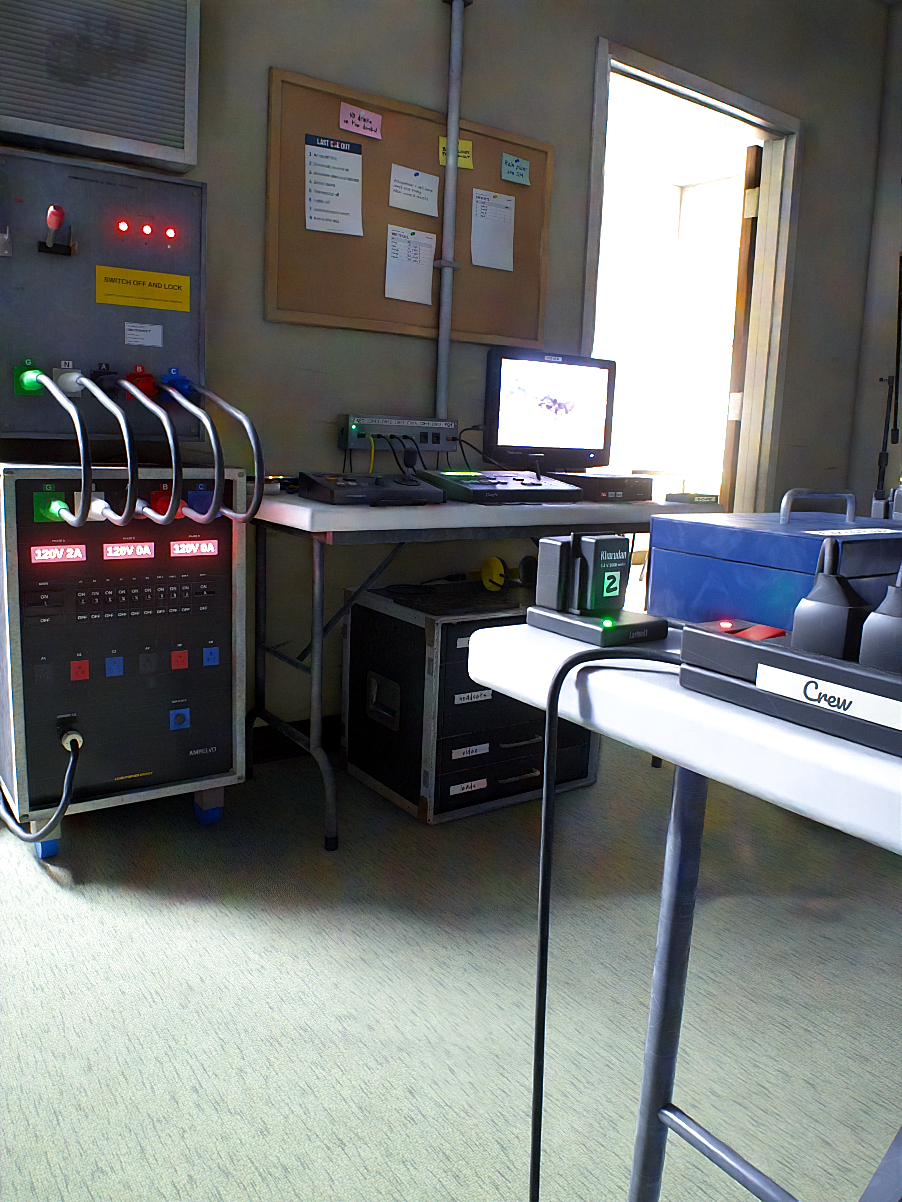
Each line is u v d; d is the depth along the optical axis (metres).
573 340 2.809
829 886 1.855
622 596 0.708
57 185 1.765
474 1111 1.189
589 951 1.589
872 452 3.700
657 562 0.764
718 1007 1.436
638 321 6.285
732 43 2.999
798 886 1.852
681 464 5.621
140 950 1.526
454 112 2.386
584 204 2.746
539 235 2.654
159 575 1.843
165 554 1.843
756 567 0.683
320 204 2.250
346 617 2.334
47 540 1.706
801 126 3.254
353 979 1.477
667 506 2.271
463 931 1.639
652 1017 0.694
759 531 0.678
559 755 2.312
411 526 1.843
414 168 2.383
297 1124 1.151
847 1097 1.231
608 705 0.589
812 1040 1.356
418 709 2.080
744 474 3.544
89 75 1.838
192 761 1.951
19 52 1.754
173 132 1.952
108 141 1.876
